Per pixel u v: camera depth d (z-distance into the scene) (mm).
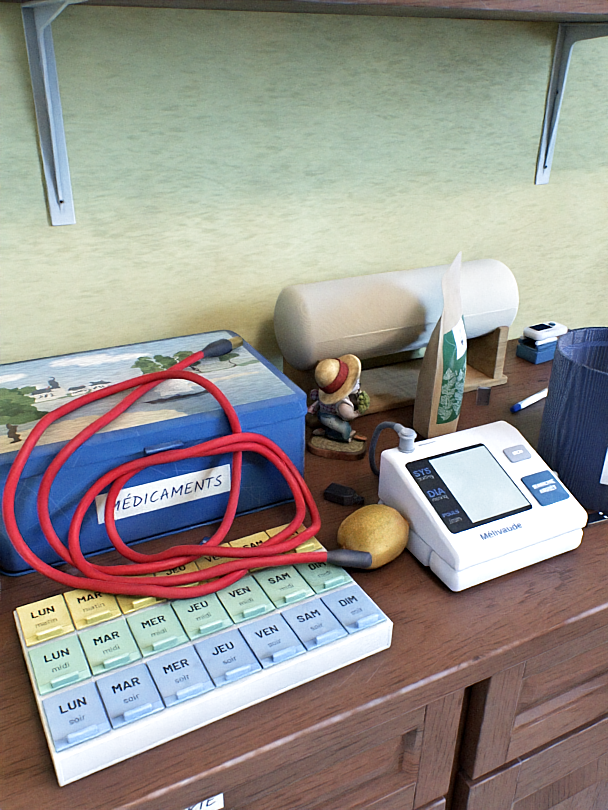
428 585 549
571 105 906
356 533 548
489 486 574
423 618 518
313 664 460
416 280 784
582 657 603
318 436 733
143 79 670
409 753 539
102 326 749
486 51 820
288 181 776
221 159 733
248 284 805
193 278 772
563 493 580
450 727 541
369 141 800
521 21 825
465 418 796
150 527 588
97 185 689
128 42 651
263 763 424
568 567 571
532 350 931
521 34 832
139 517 579
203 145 719
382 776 541
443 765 559
